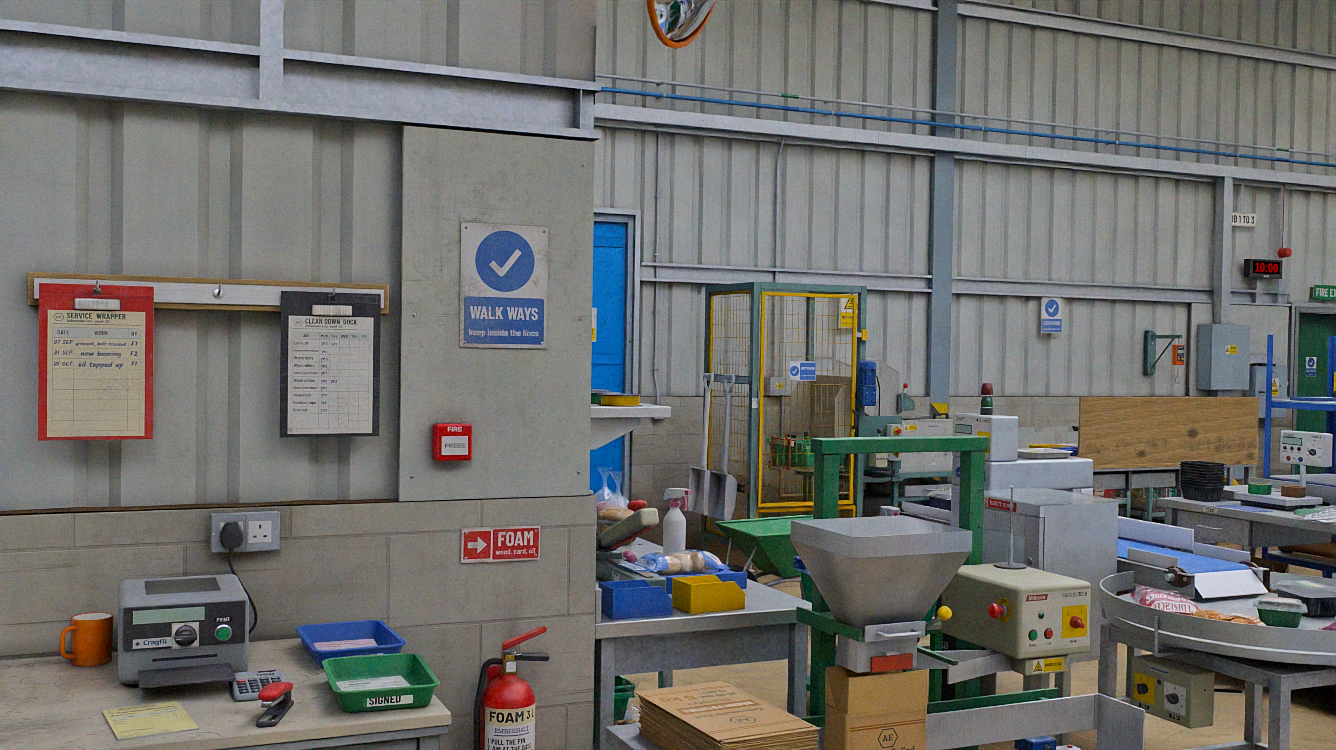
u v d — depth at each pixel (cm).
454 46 308.0
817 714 338.0
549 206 311.5
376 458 301.9
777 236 1019.6
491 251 305.4
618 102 965.7
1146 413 791.4
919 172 1077.6
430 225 299.7
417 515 300.2
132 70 277.8
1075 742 512.6
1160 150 1185.5
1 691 240.4
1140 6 1173.8
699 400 992.9
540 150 310.2
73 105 273.8
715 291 947.3
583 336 315.9
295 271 293.3
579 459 316.3
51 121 272.1
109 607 273.6
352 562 294.3
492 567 307.9
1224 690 383.8
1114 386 1170.2
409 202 297.6
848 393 932.3
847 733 307.4
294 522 288.8
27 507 272.1
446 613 303.6
